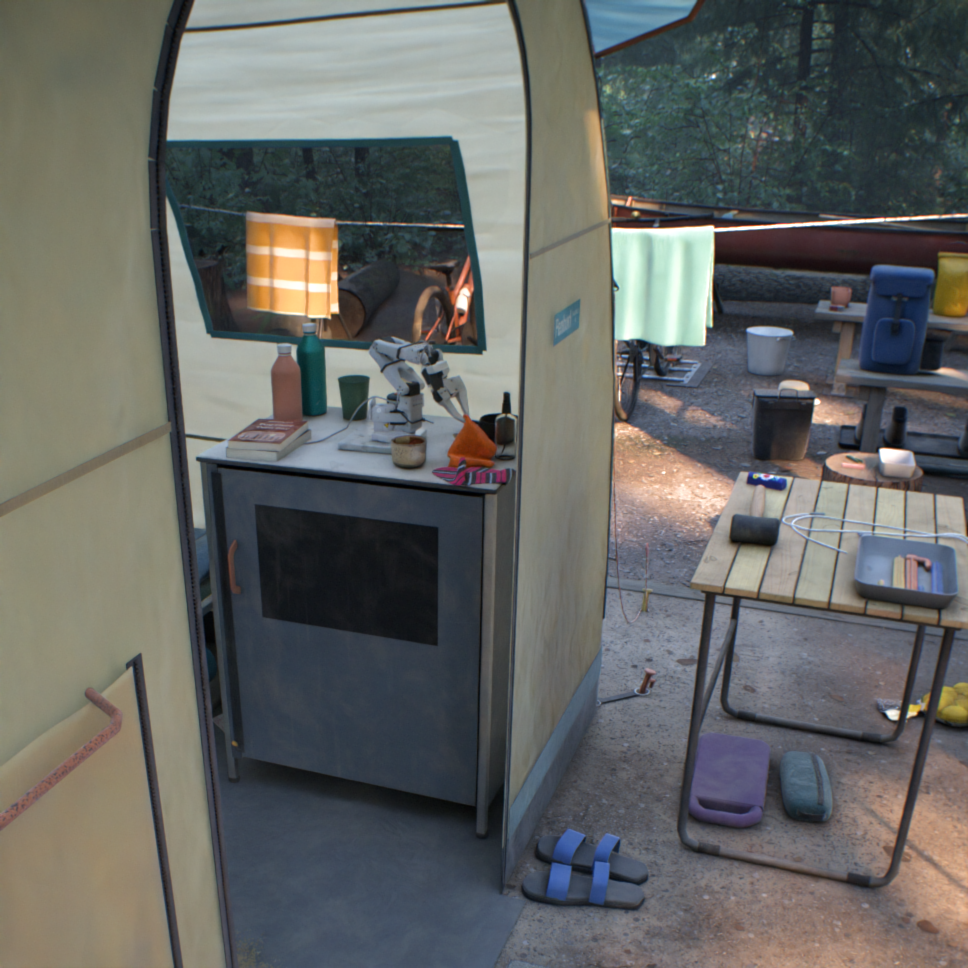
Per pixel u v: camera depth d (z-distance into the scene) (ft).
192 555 3.643
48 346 2.864
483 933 8.106
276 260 9.339
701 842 8.882
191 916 4.088
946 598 7.236
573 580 9.032
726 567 7.993
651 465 17.596
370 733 9.065
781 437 17.545
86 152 2.843
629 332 13.156
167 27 3.030
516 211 8.292
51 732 3.090
